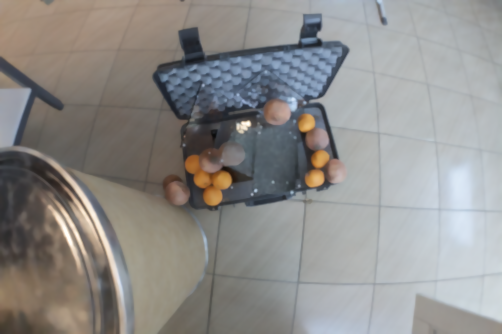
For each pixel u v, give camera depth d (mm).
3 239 255
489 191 933
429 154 973
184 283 549
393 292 833
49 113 1004
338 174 734
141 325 297
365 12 1166
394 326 797
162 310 393
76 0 1193
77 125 988
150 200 579
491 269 840
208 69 609
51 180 286
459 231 889
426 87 1058
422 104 1034
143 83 1038
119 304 242
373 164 959
